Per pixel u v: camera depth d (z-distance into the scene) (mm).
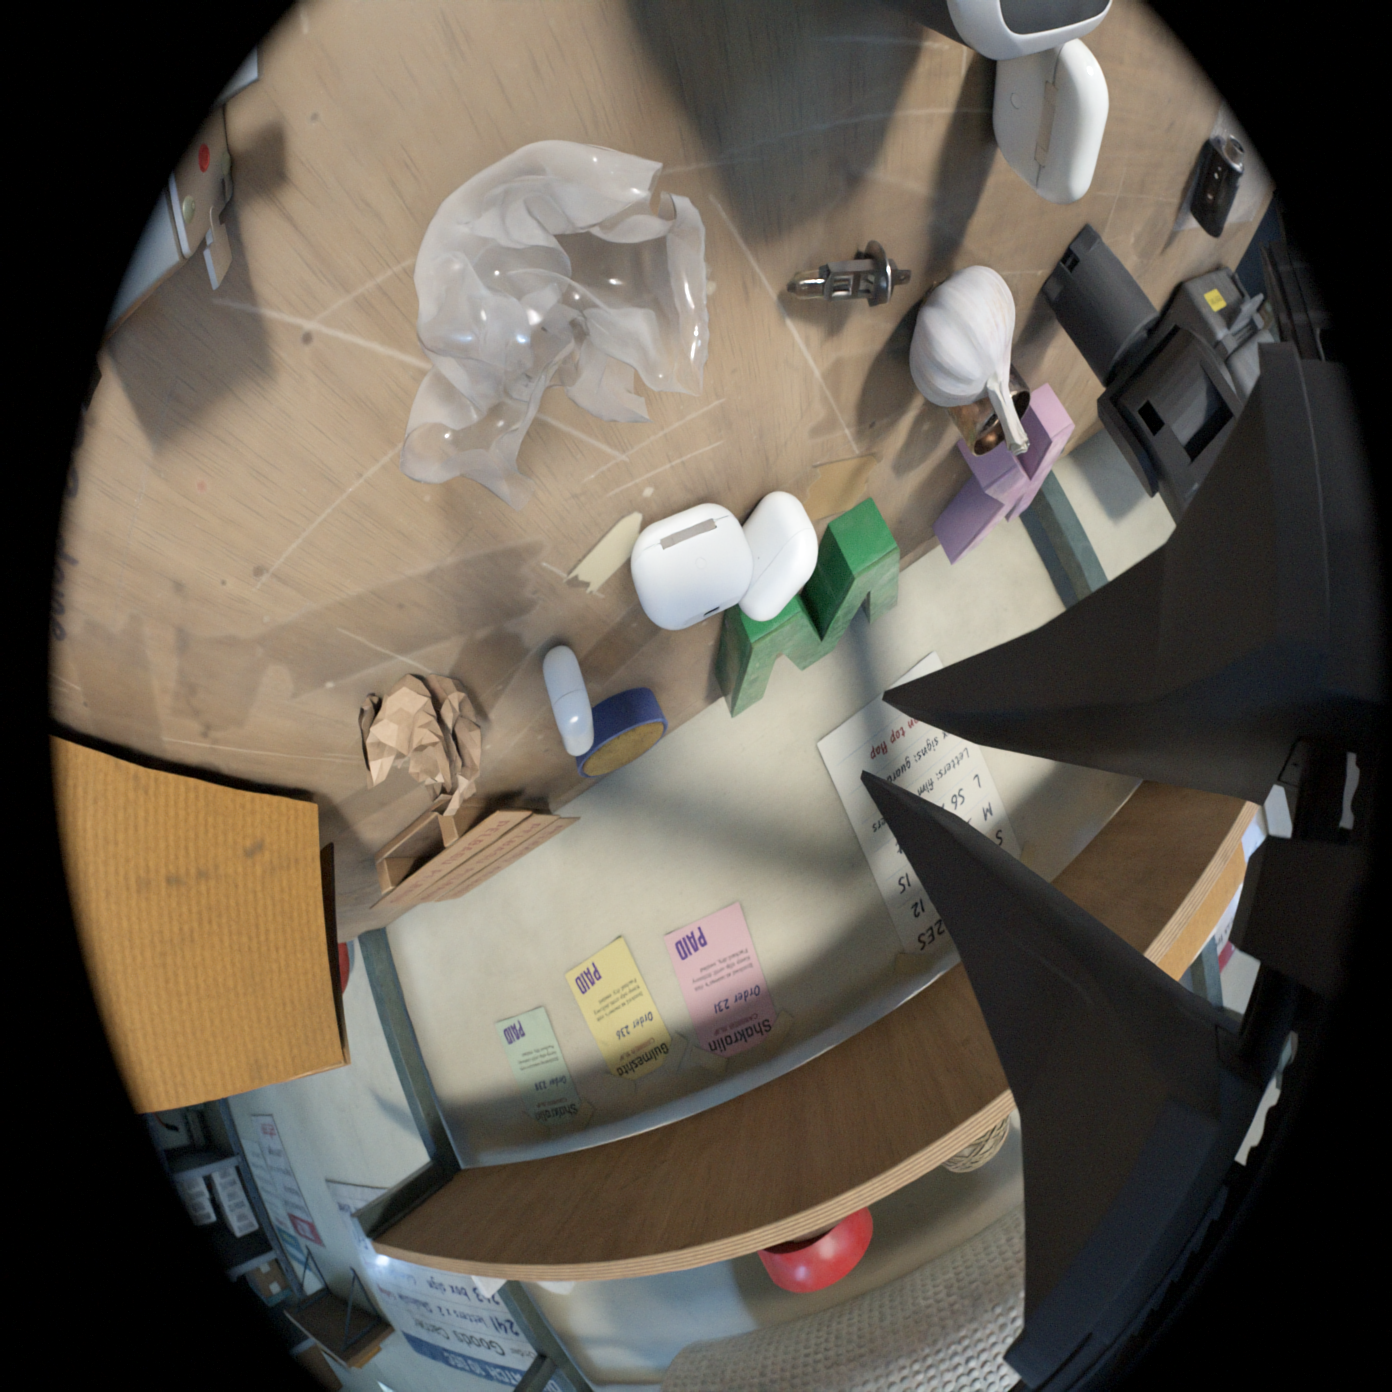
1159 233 168
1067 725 54
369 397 99
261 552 102
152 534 60
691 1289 428
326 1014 181
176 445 55
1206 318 210
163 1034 64
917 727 505
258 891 154
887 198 129
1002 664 62
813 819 515
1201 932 213
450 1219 342
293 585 122
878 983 469
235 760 151
